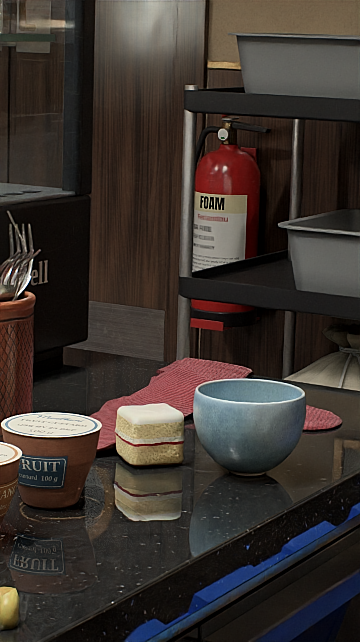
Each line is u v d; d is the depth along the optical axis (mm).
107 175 3966
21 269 1343
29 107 4053
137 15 3860
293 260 3109
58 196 1668
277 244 3698
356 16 3538
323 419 1471
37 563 1075
